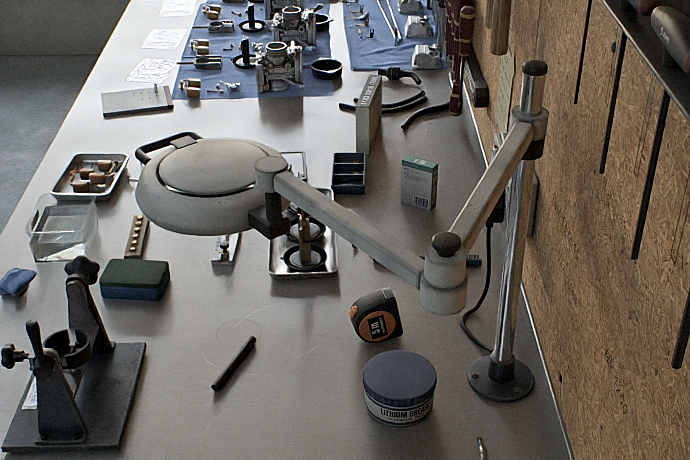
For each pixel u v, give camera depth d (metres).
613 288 0.879
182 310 1.372
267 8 2.374
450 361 1.270
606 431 0.911
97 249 1.510
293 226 1.543
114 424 1.156
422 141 1.821
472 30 1.702
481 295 1.354
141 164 1.749
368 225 0.881
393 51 2.209
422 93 1.991
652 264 0.768
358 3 2.501
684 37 0.591
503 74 1.451
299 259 1.460
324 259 1.470
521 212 1.078
